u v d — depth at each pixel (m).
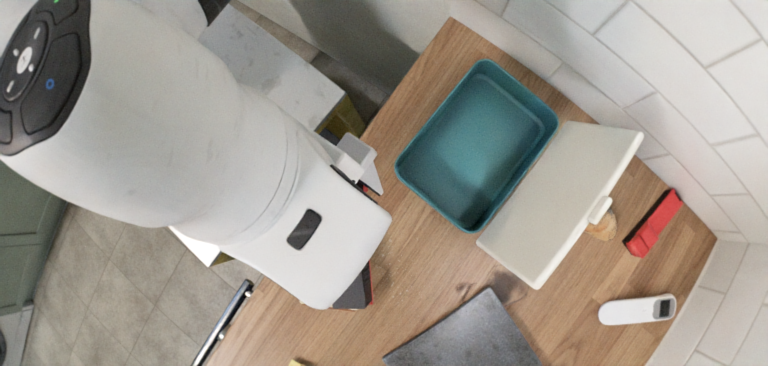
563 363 0.578
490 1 0.494
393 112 0.613
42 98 0.102
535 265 0.412
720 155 0.385
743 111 0.290
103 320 1.603
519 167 0.588
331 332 0.609
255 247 0.220
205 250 0.720
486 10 0.523
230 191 0.185
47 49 0.103
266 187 0.201
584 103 0.567
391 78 1.281
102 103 0.113
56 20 0.104
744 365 0.342
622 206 0.580
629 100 0.464
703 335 0.471
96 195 0.131
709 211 0.517
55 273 1.637
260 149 0.195
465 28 0.609
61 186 0.120
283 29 1.576
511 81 0.551
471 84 0.602
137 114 0.124
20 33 0.110
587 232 0.563
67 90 0.104
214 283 1.561
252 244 0.221
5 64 0.109
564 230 0.408
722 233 0.531
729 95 0.294
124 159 0.128
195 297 1.566
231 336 0.621
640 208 0.577
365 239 0.217
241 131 0.178
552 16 0.431
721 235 0.539
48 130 0.104
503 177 0.593
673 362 0.504
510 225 0.491
